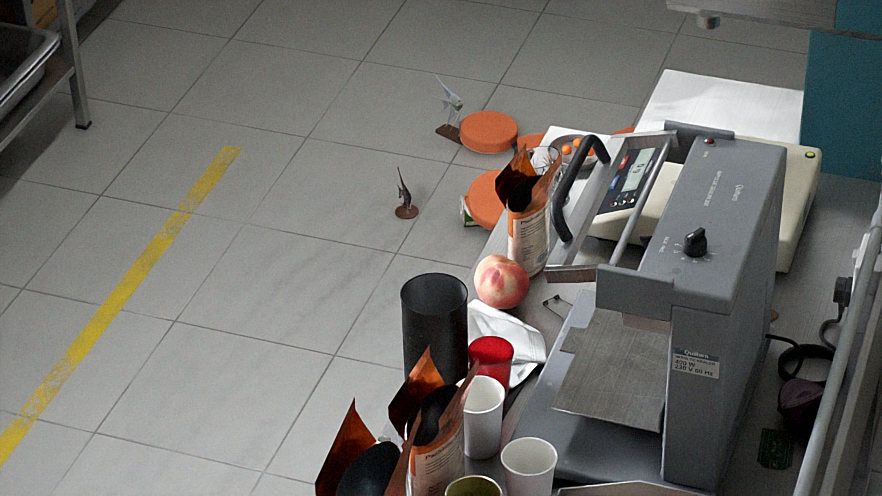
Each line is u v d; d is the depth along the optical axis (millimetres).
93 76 5400
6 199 4940
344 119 5198
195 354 4436
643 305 2633
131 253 4746
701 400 2697
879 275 2996
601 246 3321
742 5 3610
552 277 2677
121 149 5108
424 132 5139
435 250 4727
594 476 2827
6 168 5050
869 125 3679
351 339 4465
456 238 4764
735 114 3907
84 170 5035
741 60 5388
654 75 5336
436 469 2735
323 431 4219
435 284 2954
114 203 4915
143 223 4844
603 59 5409
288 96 5295
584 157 2803
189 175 5006
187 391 4334
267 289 4621
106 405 4303
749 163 2827
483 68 5386
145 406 4298
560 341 3070
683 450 2763
